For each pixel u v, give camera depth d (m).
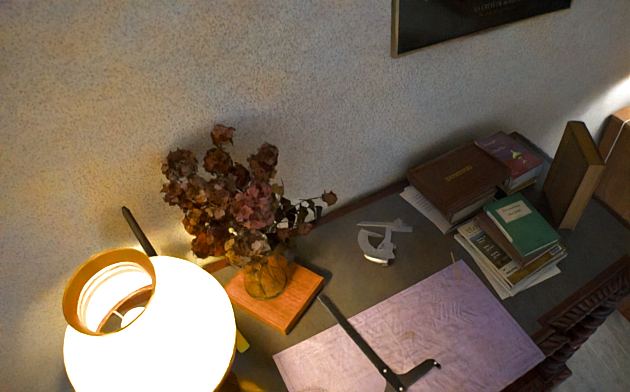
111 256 0.571
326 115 0.979
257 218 0.705
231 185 0.761
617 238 1.023
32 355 1.025
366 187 1.222
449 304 0.947
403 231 1.093
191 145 0.862
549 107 1.420
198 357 0.549
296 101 0.914
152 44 0.690
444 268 1.015
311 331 0.931
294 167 1.039
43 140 0.698
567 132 1.005
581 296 0.921
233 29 0.742
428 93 1.088
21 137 0.673
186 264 0.656
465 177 1.074
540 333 0.873
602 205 1.104
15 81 0.611
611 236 1.029
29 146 0.691
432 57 1.011
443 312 0.934
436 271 1.012
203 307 0.588
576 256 1.000
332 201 0.729
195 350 0.549
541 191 1.161
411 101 1.078
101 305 0.691
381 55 0.937
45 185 0.754
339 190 1.175
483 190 1.058
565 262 0.991
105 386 0.509
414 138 1.180
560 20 1.141
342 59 0.896
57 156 0.731
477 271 1.001
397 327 0.920
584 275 0.960
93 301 0.677
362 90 0.979
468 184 1.056
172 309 0.560
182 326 0.553
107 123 0.742
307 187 1.107
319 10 0.795
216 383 0.577
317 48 0.850
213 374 0.564
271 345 0.914
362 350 0.887
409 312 0.943
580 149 0.932
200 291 0.606
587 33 1.246
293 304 0.947
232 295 0.976
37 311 0.939
